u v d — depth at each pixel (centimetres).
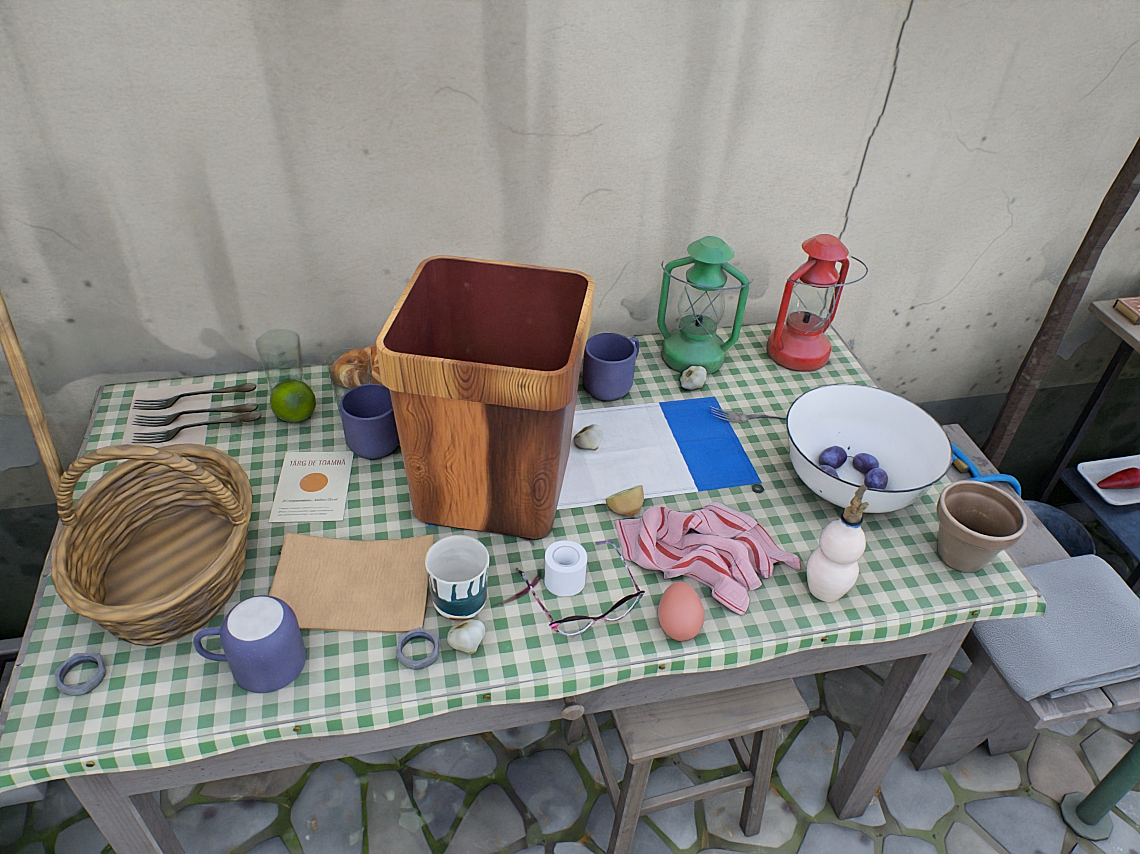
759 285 168.4
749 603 117.2
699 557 117.6
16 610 181.8
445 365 102.7
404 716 104.8
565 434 117.2
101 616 98.8
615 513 128.8
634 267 159.4
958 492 123.5
